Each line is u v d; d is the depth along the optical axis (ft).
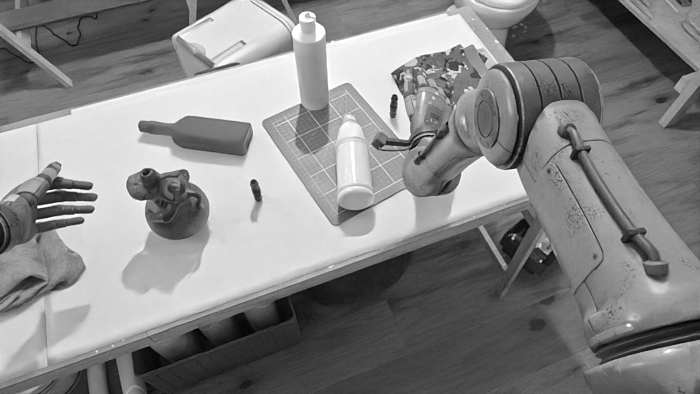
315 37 2.865
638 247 0.968
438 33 3.809
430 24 3.867
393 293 5.197
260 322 4.483
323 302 4.905
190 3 6.584
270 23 5.157
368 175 2.844
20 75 6.963
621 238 0.983
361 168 2.832
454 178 2.421
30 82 6.887
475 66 3.520
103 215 2.905
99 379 4.569
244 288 2.657
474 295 5.187
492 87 1.320
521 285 5.250
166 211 2.510
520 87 1.242
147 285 2.665
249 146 3.193
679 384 0.814
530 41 7.391
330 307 5.110
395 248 2.809
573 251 1.090
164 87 3.484
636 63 7.137
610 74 7.011
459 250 5.475
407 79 2.839
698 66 5.970
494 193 2.999
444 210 2.931
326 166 3.095
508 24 6.125
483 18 6.037
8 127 3.278
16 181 3.038
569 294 5.196
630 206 1.036
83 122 3.301
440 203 2.958
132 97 3.430
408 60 3.641
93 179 3.046
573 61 1.316
